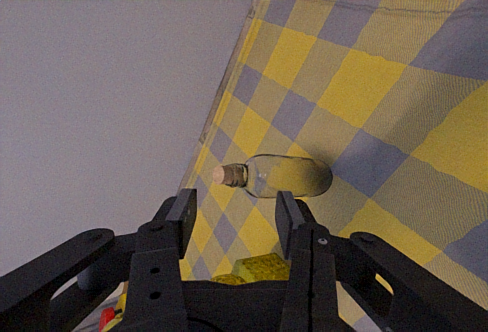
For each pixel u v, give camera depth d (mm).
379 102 203
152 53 323
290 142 272
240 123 343
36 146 335
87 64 303
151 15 300
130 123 365
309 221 120
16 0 264
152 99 358
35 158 343
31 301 73
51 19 274
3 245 407
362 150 211
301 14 271
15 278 77
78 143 352
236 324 64
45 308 77
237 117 349
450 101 170
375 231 200
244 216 325
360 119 214
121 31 298
